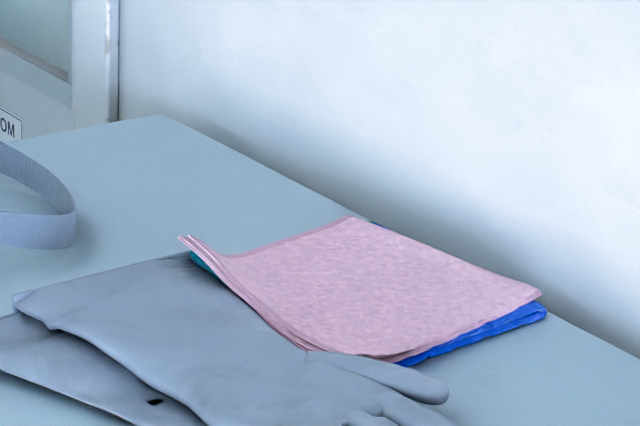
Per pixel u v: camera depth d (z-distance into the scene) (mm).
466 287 918
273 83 1154
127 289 875
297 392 777
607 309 931
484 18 968
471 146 999
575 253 944
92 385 800
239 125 1199
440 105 1015
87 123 1359
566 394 830
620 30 883
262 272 925
